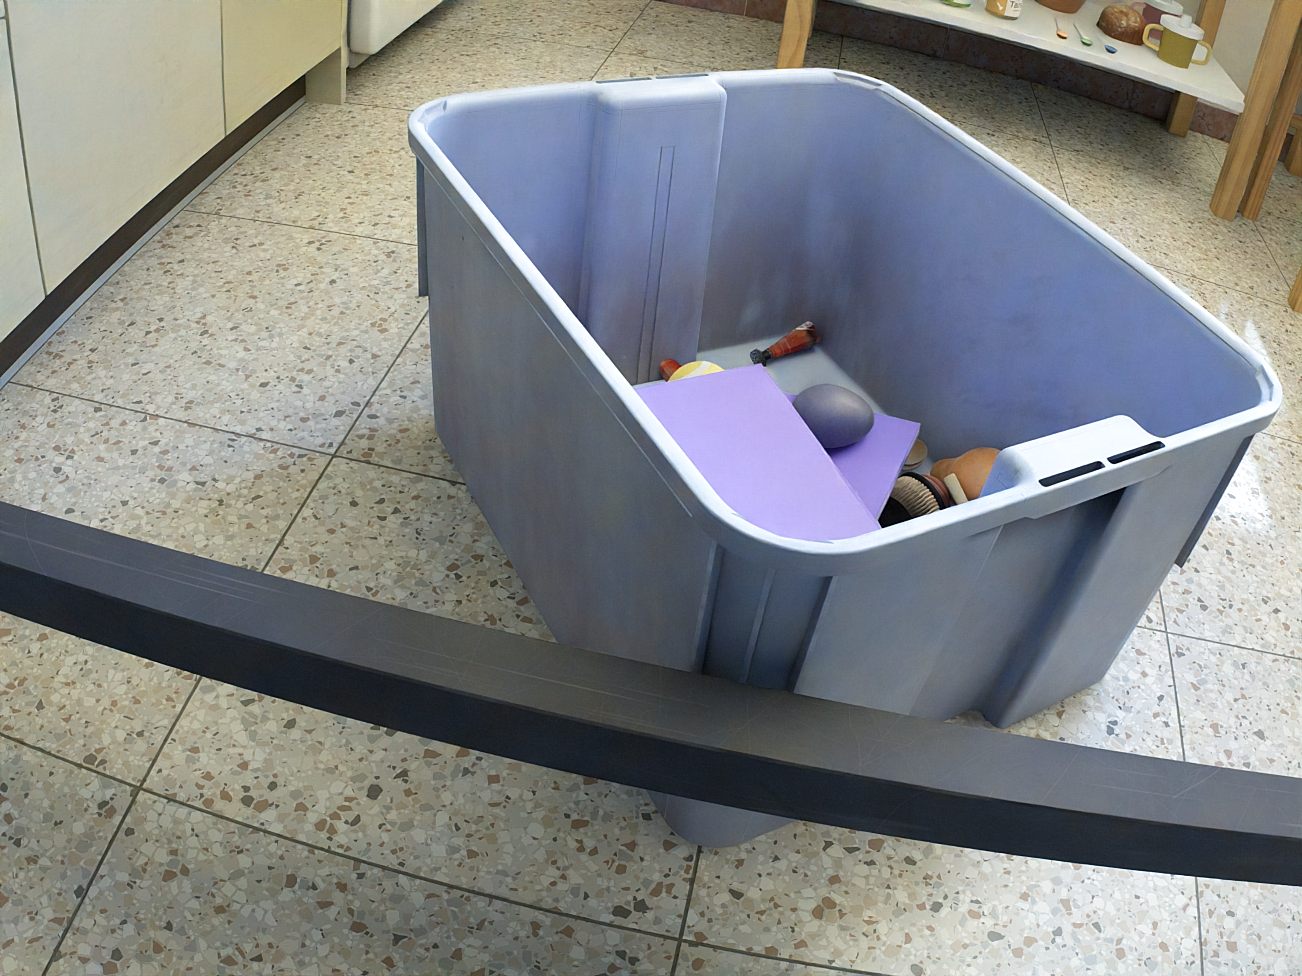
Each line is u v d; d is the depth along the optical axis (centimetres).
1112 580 80.6
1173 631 101.5
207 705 83.4
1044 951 74.8
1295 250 178.0
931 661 73.8
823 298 126.0
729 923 75.2
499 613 94.6
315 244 135.8
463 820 79.2
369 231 139.3
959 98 203.2
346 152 156.1
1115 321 90.6
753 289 123.7
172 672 85.2
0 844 70.5
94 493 99.0
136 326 119.4
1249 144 171.4
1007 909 77.6
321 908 72.0
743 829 78.5
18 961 64.0
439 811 79.5
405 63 184.7
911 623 68.5
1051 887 79.2
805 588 60.6
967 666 85.4
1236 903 78.3
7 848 70.4
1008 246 100.0
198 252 132.2
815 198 119.5
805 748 59.6
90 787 75.8
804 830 81.7
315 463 105.8
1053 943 75.4
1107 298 90.9
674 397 104.4
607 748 60.5
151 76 112.8
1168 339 85.9
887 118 110.4
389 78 178.8
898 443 108.1
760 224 118.7
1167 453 67.9
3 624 85.7
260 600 62.7
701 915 75.5
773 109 110.4
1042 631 83.1
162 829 74.4
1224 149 212.5
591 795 82.2
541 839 78.8
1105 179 184.3
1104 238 90.3
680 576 66.8
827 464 99.3
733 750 59.0
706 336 124.7
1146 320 87.5
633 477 69.3
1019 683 86.9
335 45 159.9
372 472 105.8
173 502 99.5
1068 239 93.3
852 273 121.0
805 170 117.0
